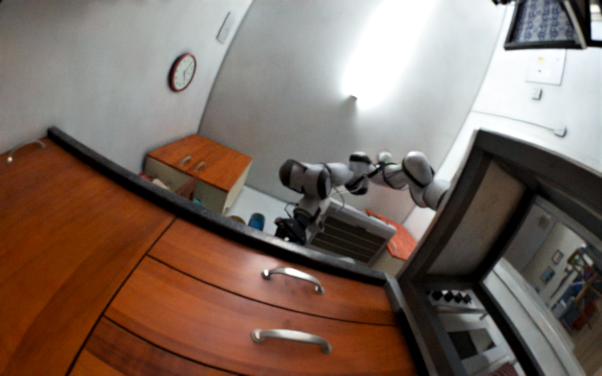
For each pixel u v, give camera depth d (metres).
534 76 0.792
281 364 0.237
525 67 0.883
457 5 1.103
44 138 0.271
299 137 1.745
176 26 0.679
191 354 0.192
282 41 1.383
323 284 0.442
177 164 1.054
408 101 1.602
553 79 0.599
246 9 1.220
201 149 1.389
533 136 0.844
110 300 0.181
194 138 1.506
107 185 0.340
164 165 1.015
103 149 0.615
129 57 0.523
